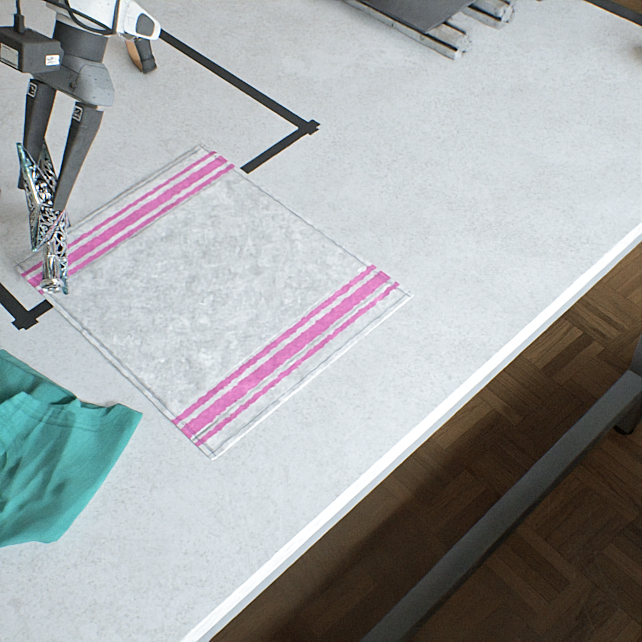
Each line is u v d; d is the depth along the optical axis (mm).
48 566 882
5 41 937
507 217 1140
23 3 1513
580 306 2199
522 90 1295
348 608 1766
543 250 1101
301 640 1732
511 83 1306
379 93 1309
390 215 1154
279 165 1225
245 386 999
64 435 957
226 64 1374
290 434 960
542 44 1360
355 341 1029
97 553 887
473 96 1293
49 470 934
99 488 932
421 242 1121
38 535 882
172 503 917
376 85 1321
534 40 1367
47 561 885
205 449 952
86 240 1154
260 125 1280
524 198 1159
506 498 1649
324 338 1034
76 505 906
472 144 1229
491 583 1781
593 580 1772
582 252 1096
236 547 883
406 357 1013
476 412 2028
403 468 1950
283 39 1406
